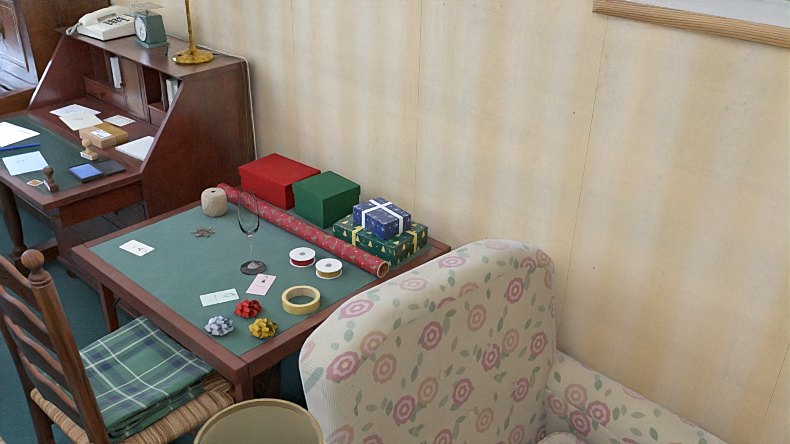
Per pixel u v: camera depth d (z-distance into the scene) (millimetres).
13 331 1638
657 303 1755
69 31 2795
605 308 1864
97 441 1613
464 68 1911
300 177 2298
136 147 2510
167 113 2361
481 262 1656
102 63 2879
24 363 1718
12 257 3110
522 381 1800
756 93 1441
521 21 1748
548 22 1699
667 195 1643
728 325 1649
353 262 1987
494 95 1875
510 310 1714
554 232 1892
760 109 1446
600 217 1782
